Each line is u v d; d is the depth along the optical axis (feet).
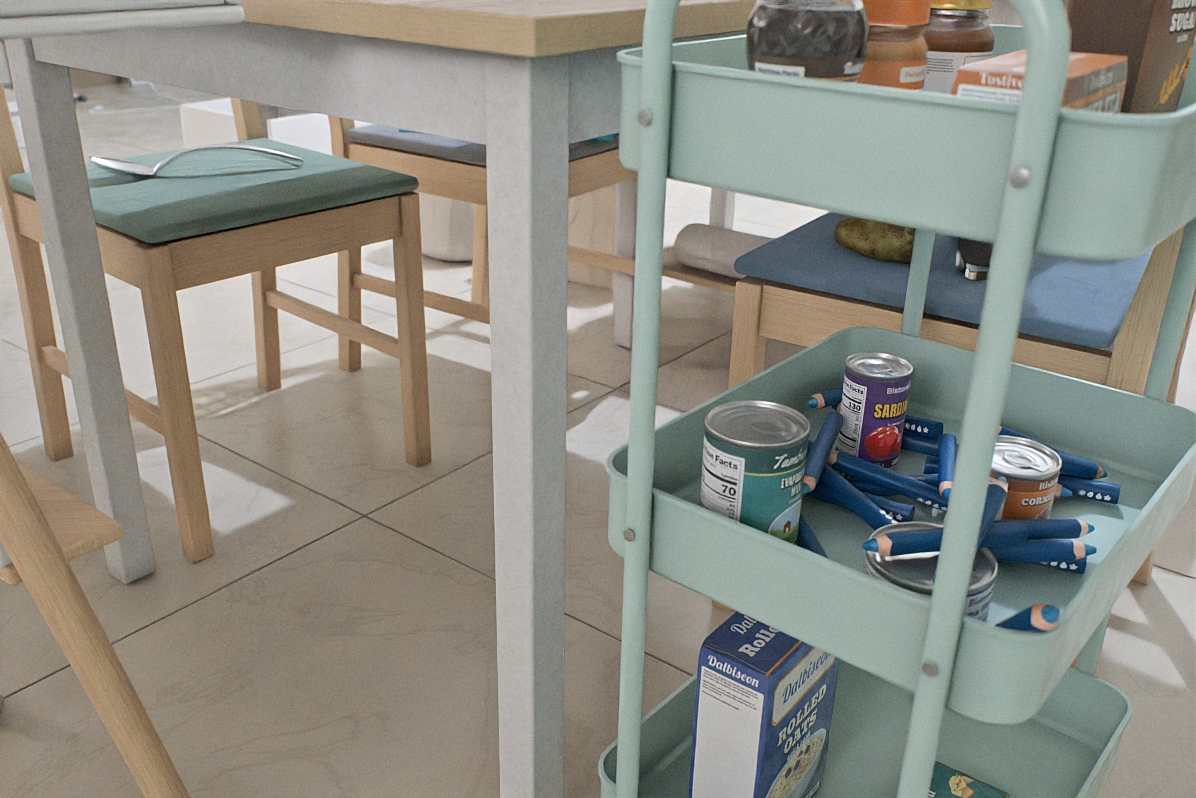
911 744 2.134
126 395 4.781
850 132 1.885
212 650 4.186
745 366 4.038
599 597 4.559
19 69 3.726
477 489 5.384
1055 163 1.682
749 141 2.020
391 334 7.309
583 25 2.276
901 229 3.783
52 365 5.235
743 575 2.363
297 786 3.550
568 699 3.966
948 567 1.953
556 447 2.815
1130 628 4.434
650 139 2.093
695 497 2.883
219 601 4.480
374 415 6.143
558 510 2.902
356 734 3.777
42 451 5.664
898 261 3.840
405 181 4.953
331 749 3.708
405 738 3.764
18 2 1.993
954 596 1.970
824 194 1.954
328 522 5.070
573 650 4.229
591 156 5.892
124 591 4.532
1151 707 3.991
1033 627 1.982
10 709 3.861
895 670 2.177
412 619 4.393
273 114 10.652
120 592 4.524
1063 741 3.403
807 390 3.330
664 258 7.678
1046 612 1.946
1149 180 1.656
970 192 1.781
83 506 2.877
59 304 4.105
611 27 2.350
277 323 6.263
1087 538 2.731
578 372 6.772
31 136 3.824
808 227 4.304
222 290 8.068
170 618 4.368
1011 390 3.220
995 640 2.012
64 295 4.055
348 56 2.727
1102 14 2.266
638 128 2.176
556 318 2.666
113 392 4.267
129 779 3.564
